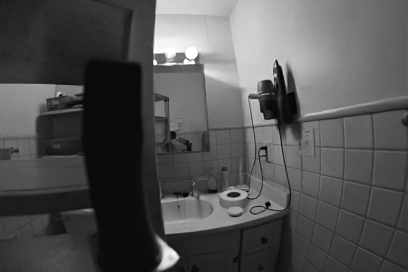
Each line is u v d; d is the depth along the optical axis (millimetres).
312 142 517
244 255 607
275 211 640
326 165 448
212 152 1120
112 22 195
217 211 733
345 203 344
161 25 1123
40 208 99
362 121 306
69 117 980
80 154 809
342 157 380
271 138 816
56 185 129
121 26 210
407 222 122
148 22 196
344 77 353
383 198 214
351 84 331
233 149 1144
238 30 1077
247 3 865
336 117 405
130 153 79
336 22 326
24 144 642
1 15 84
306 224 509
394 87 193
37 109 776
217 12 1151
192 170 1092
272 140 807
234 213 652
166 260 83
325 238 391
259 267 589
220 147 1131
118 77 78
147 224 82
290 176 653
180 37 1139
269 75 785
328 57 401
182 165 1084
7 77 236
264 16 723
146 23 194
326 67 419
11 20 103
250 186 1027
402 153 177
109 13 174
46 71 285
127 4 174
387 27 167
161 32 1120
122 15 185
